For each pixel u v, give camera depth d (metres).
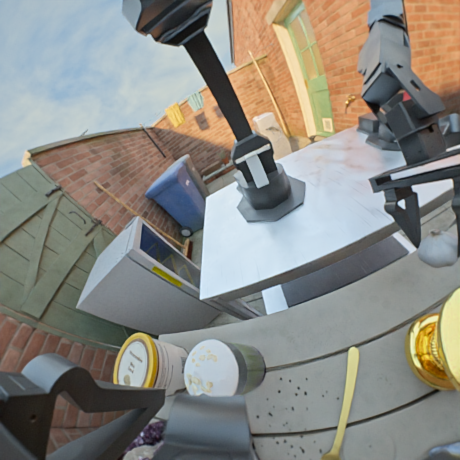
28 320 0.390
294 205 0.324
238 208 0.437
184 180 1.665
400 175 0.219
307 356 0.166
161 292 0.699
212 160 3.231
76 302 0.655
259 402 0.150
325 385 0.130
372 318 0.151
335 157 0.378
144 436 0.126
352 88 0.991
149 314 0.716
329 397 0.118
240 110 0.229
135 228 0.724
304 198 0.333
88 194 0.989
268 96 2.372
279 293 0.804
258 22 1.339
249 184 0.349
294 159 0.492
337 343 0.157
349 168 0.317
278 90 2.288
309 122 2.213
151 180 1.962
